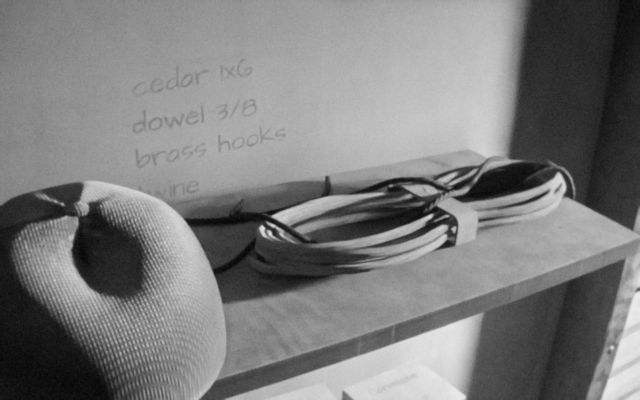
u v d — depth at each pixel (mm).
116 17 524
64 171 552
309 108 649
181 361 361
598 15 805
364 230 583
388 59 672
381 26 653
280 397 726
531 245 568
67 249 375
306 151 666
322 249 496
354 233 577
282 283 502
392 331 462
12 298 342
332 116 666
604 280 928
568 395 1024
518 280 515
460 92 736
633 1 794
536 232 590
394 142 717
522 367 1021
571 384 1016
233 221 585
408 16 663
